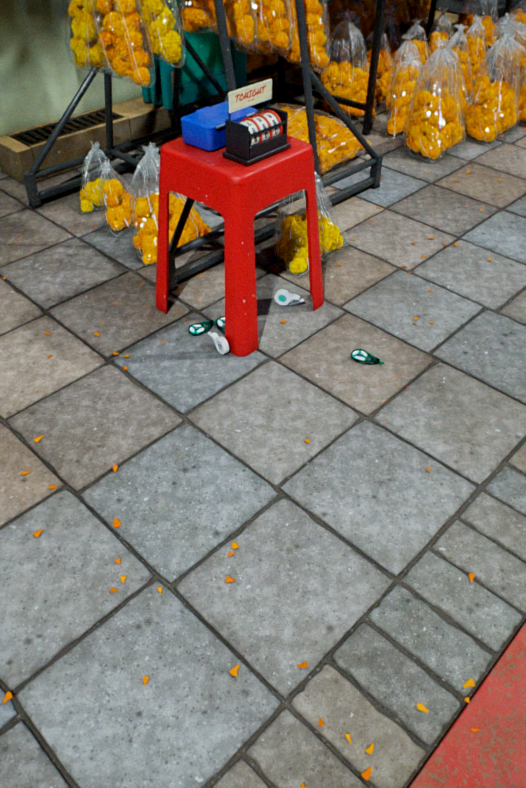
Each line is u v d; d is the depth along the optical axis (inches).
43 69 91.74
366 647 40.50
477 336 65.23
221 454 52.74
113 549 45.76
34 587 43.42
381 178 94.16
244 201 53.30
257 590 43.44
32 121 94.41
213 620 41.76
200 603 42.66
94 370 60.95
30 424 55.14
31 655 39.86
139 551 45.68
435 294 70.94
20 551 45.56
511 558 45.52
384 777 34.93
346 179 93.71
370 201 88.42
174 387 58.92
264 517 48.02
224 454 52.75
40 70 91.49
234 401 57.61
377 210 86.28
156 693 38.22
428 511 48.58
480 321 67.21
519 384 59.73
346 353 62.92
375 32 96.29
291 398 57.99
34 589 43.31
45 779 34.65
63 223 82.72
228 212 54.11
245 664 39.83
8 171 92.69
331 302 69.81
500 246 79.36
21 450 52.84
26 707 37.50
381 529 47.30
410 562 45.35
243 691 38.37
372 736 36.53
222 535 46.77
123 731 36.59
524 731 36.62
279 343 64.02
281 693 38.37
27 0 85.45
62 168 85.81
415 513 48.43
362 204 87.57
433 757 35.57
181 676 39.01
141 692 38.25
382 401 57.74
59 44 91.62
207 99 107.22
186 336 64.74
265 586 43.68
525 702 37.85
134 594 43.36
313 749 35.99
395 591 43.49
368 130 106.60
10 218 83.55
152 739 36.28
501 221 84.35
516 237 81.14
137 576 44.13
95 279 72.57
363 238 80.40
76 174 94.15
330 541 46.49
